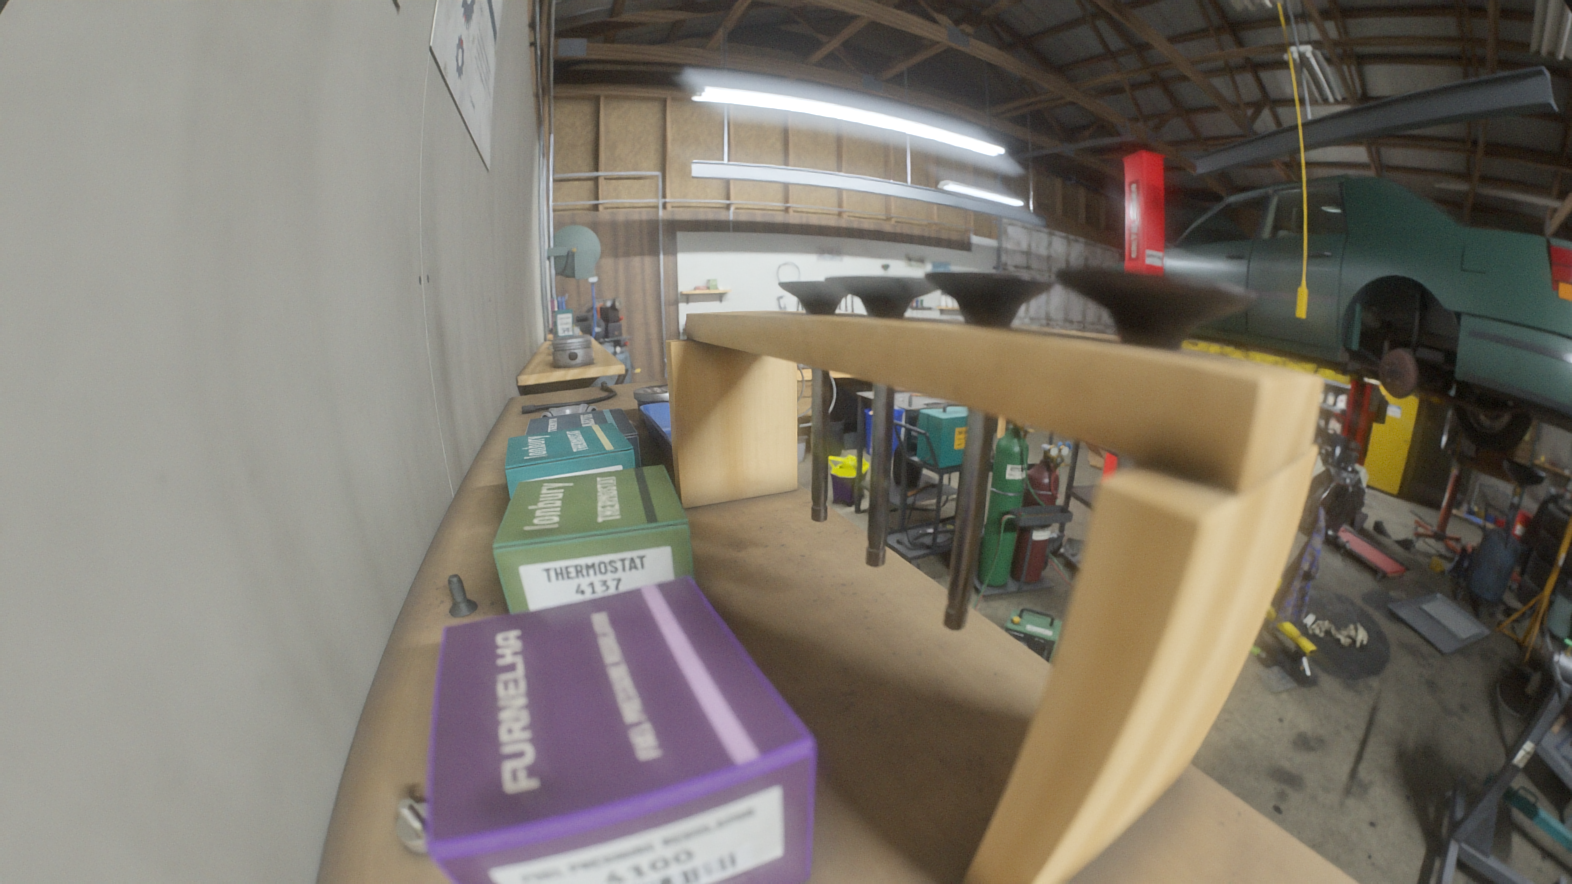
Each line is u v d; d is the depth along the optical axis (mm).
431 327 356
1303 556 1630
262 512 114
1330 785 1008
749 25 3964
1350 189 1474
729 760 86
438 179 354
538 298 2094
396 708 156
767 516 347
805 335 179
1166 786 114
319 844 90
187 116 55
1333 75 2225
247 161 90
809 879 110
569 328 1601
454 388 431
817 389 235
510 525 185
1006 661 195
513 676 104
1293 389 60
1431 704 1055
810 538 314
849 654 207
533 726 90
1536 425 1260
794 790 92
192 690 63
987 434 144
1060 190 6015
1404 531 2702
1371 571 2254
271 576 113
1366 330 1671
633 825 75
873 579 266
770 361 353
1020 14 4026
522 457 273
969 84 5085
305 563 138
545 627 123
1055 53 4451
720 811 84
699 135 4188
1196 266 2992
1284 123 3349
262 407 118
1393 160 2492
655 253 4291
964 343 108
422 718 154
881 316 177
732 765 84
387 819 108
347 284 190
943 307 5562
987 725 162
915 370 126
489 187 654
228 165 81
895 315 176
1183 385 63
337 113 147
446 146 368
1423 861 497
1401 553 2372
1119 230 6871
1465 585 1559
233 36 59
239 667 86
